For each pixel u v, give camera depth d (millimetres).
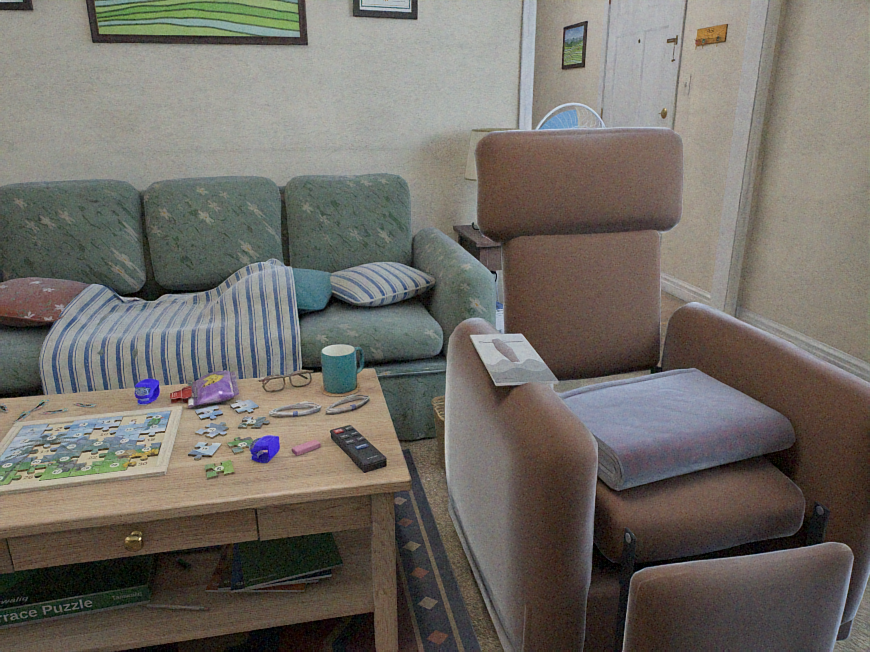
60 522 1112
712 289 3513
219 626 1301
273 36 2587
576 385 2750
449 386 1621
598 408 1343
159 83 2573
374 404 1528
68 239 2346
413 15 2663
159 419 1441
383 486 1218
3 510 1134
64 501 1159
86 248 2366
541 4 5791
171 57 2553
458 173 2925
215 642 1435
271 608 1347
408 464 2142
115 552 1189
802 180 2970
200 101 2622
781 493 1231
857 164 2676
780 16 2999
